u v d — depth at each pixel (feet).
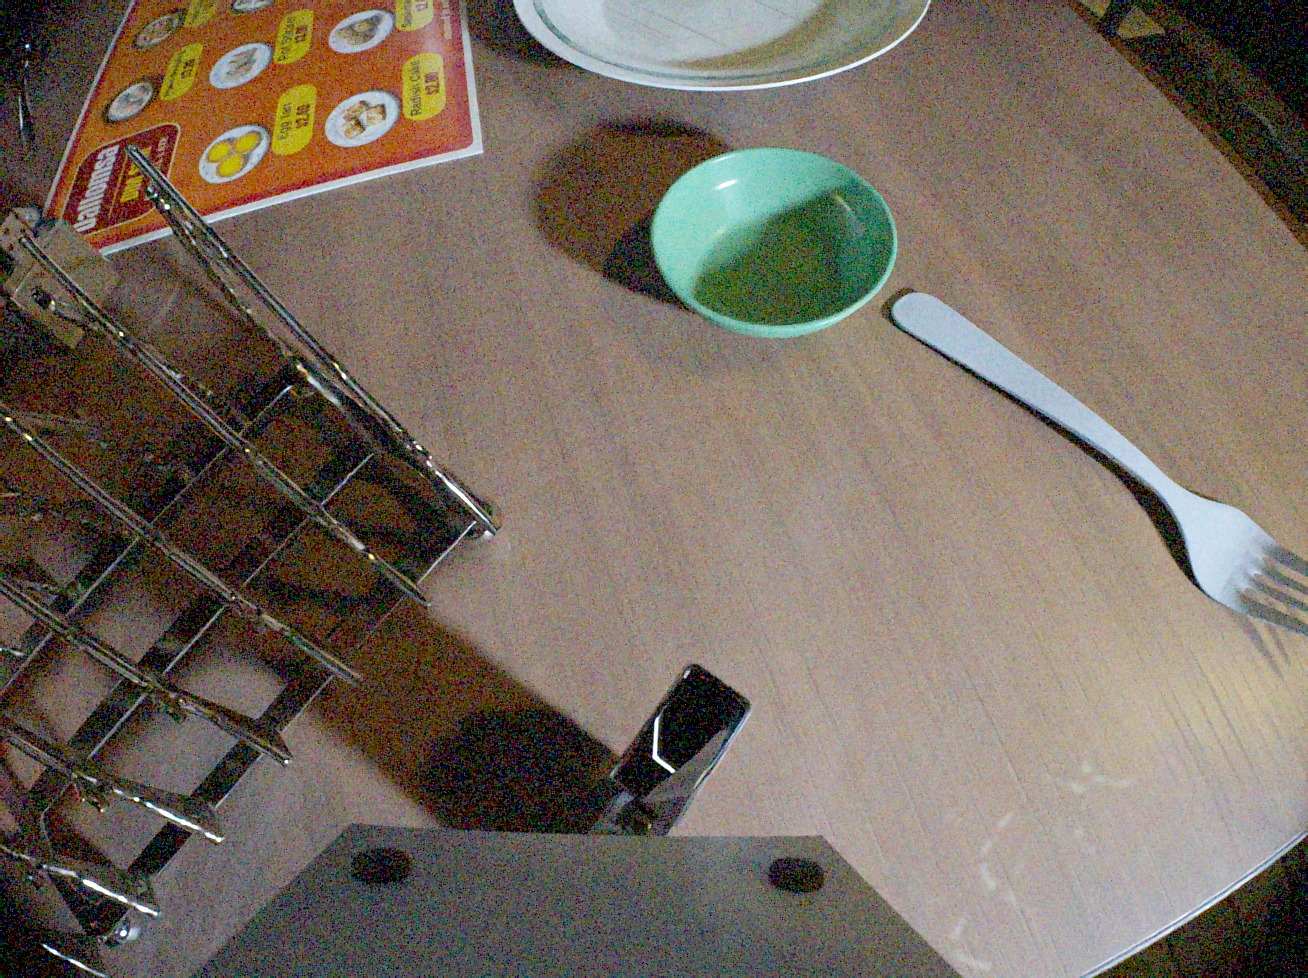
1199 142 0.790
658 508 0.630
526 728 0.556
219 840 0.457
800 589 0.590
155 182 0.353
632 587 0.600
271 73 0.962
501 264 0.765
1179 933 2.341
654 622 0.586
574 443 0.664
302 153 0.871
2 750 0.566
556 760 0.545
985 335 0.669
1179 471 0.609
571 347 0.711
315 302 0.762
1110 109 0.820
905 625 0.571
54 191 0.901
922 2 0.831
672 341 0.706
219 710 0.451
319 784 0.546
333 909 0.192
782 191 0.734
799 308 0.697
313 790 0.544
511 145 0.848
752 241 0.738
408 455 0.609
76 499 0.559
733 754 0.538
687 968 0.173
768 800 0.522
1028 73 0.855
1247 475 0.602
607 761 0.542
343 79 0.935
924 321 0.687
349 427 0.689
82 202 0.880
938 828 0.504
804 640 0.571
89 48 1.090
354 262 0.783
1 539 0.664
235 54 0.998
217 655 0.597
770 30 0.897
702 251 0.733
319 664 0.535
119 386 0.736
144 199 0.865
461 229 0.792
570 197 0.802
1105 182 0.766
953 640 0.563
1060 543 0.590
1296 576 0.558
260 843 0.528
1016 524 0.600
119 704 0.529
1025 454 0.628
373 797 0.540
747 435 0.655
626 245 0.764
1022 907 0.474
